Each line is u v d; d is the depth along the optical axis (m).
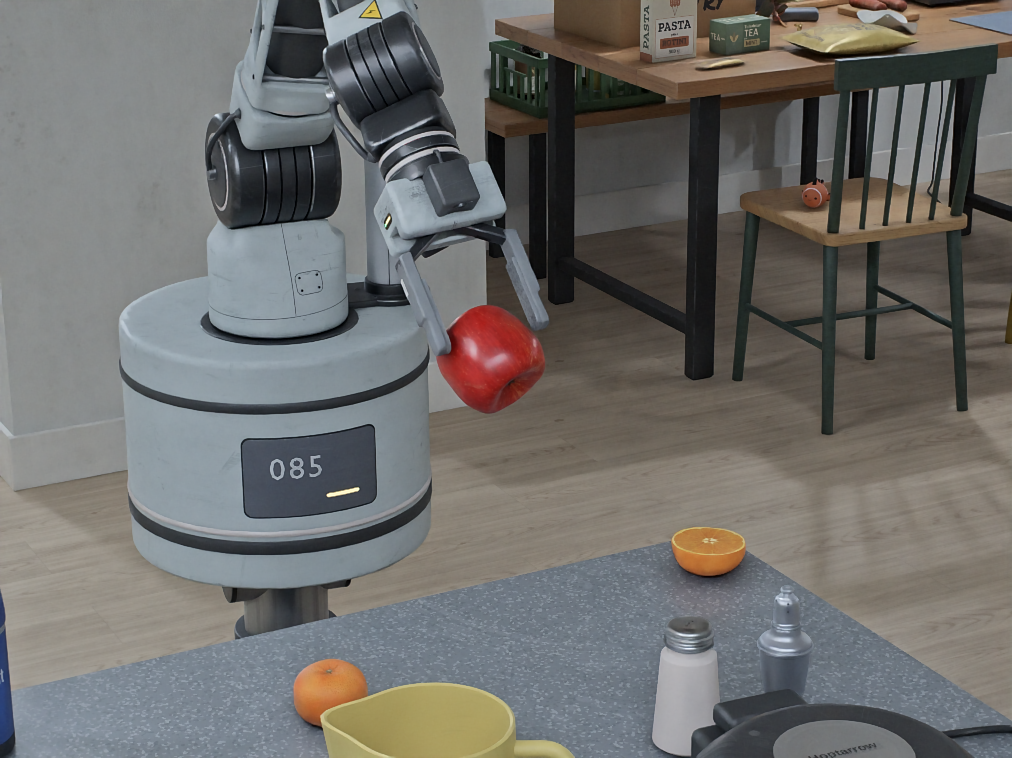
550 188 5.912
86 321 4.786
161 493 2.460
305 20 2.205
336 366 2.383
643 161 6.665
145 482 2.480
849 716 1.663
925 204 5.193
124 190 4.740
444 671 1.991
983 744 1.863
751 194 5.290
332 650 2.032
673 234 6.631
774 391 5.360
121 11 4.623
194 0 4.689
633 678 1.976
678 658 1.822
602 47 5.442
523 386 1.739
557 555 4.477
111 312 4.807
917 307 5.319
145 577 4.393
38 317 4.734
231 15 4.736
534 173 6.111
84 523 4.645
